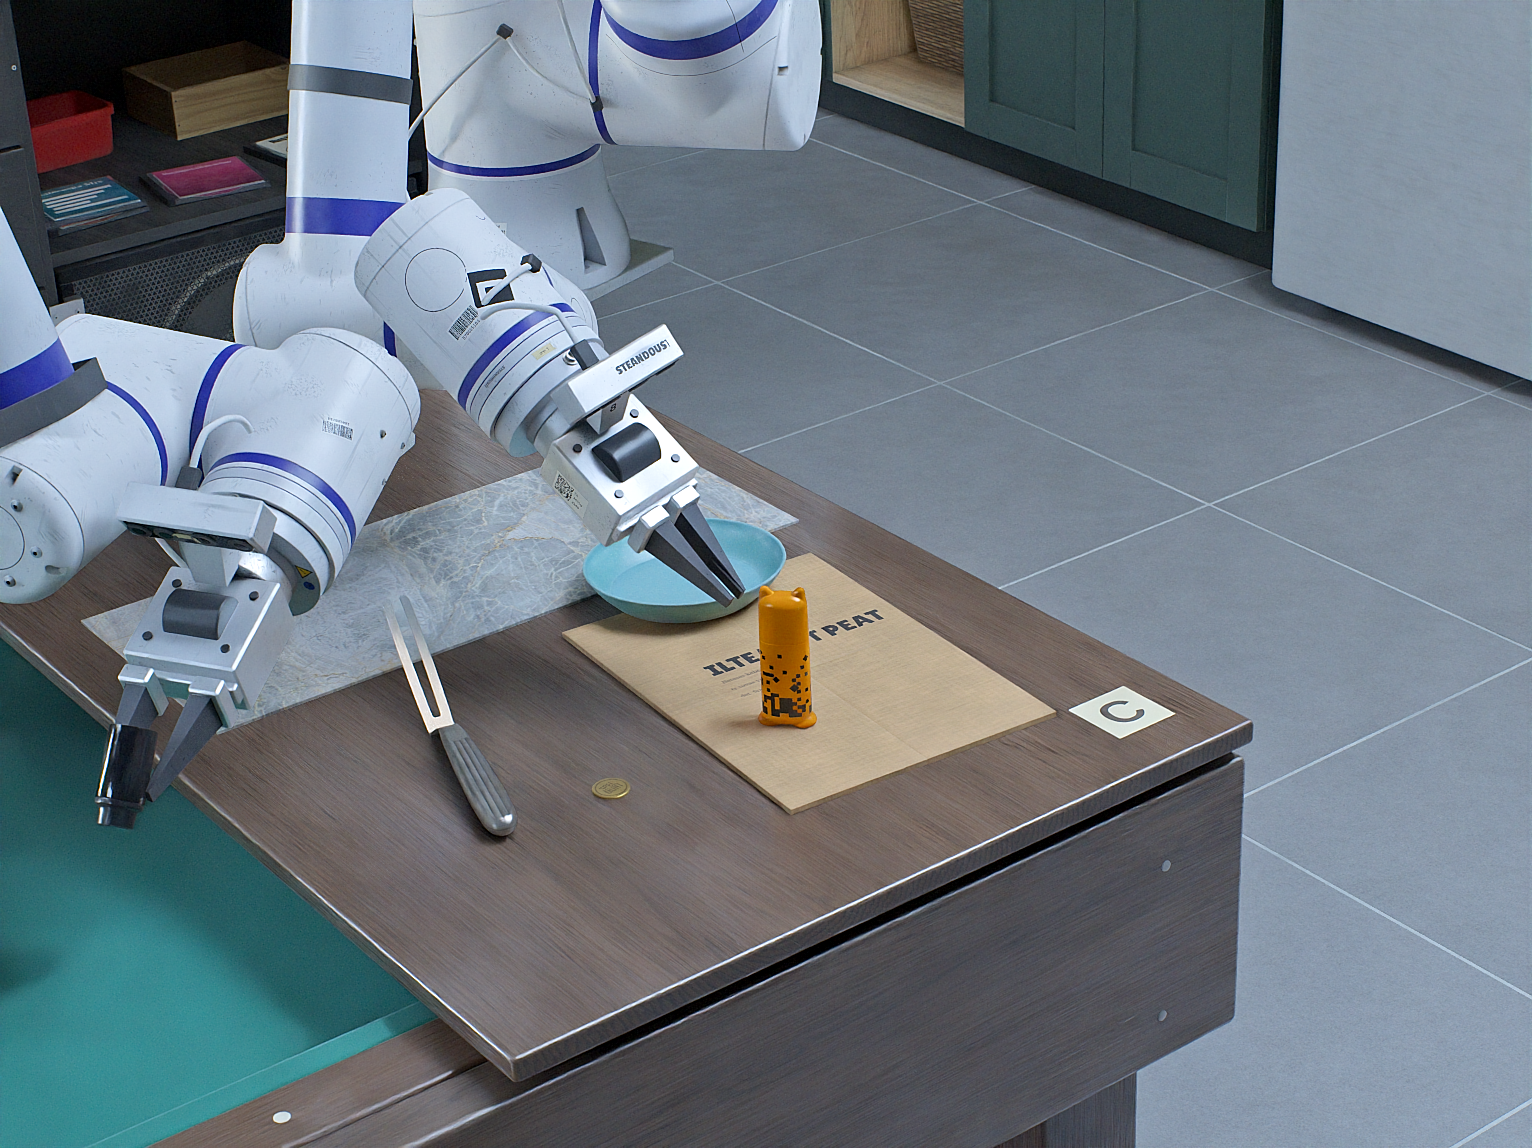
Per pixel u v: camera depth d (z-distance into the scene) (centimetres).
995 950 182.6
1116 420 441.6
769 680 189.0
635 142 255.5
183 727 168.2
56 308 365.9
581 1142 165.8
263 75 410.0
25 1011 177.7
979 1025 184.2
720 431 443.6
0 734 208.9
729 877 175.4
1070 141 516.6
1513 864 327.2
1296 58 457.2
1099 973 189.9
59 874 191.7
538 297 191.7
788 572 210.9
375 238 192.4
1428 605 383.8
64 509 168.8
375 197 206.1
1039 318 479.9
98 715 198.3
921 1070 182.2
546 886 175.2
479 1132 160.6
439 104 255.6
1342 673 368.2
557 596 209.2
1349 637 376.7
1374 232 455.1
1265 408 443.5
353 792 186.0
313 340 182.9
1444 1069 293.7
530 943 169.8
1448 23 430.1
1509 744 350.9
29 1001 178.7
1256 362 459.7
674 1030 167.4
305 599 178.3
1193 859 191.9
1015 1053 187.4
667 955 168.1
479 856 178.6
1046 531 408.1
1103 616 384.5
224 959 182.0
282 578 175.2
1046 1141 200.4
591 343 192.2
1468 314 444.5
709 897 173.5
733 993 169.8
